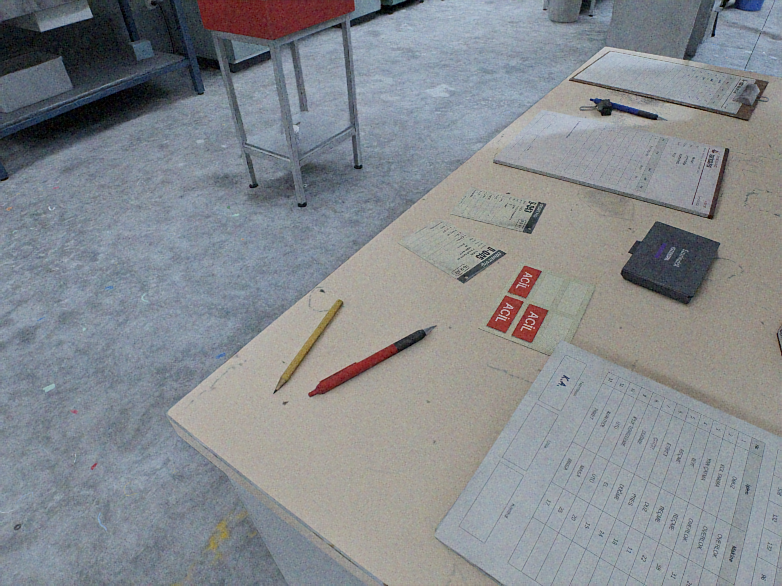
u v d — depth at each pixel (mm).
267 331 492
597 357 426
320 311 510
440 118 2675
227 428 410
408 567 326
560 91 927
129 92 3201
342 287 536
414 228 612
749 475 341
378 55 3530
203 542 1074
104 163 2450
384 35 3908
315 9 1700
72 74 2816
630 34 2963
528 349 462
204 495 1155
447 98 2882
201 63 3523
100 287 1733
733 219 604
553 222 611
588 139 762
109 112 2957
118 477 1194
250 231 1951
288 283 1710
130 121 2834
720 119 820
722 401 410
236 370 456
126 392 1387
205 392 439
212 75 3364
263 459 388
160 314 1619
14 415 1338
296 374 450
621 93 913
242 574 1023
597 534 317
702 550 306
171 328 1569
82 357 1490
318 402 427
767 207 621
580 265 549
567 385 406
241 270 1773
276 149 2004
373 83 3110
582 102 885
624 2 2883
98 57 3200
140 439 1272
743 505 326
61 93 2582
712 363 440
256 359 465
